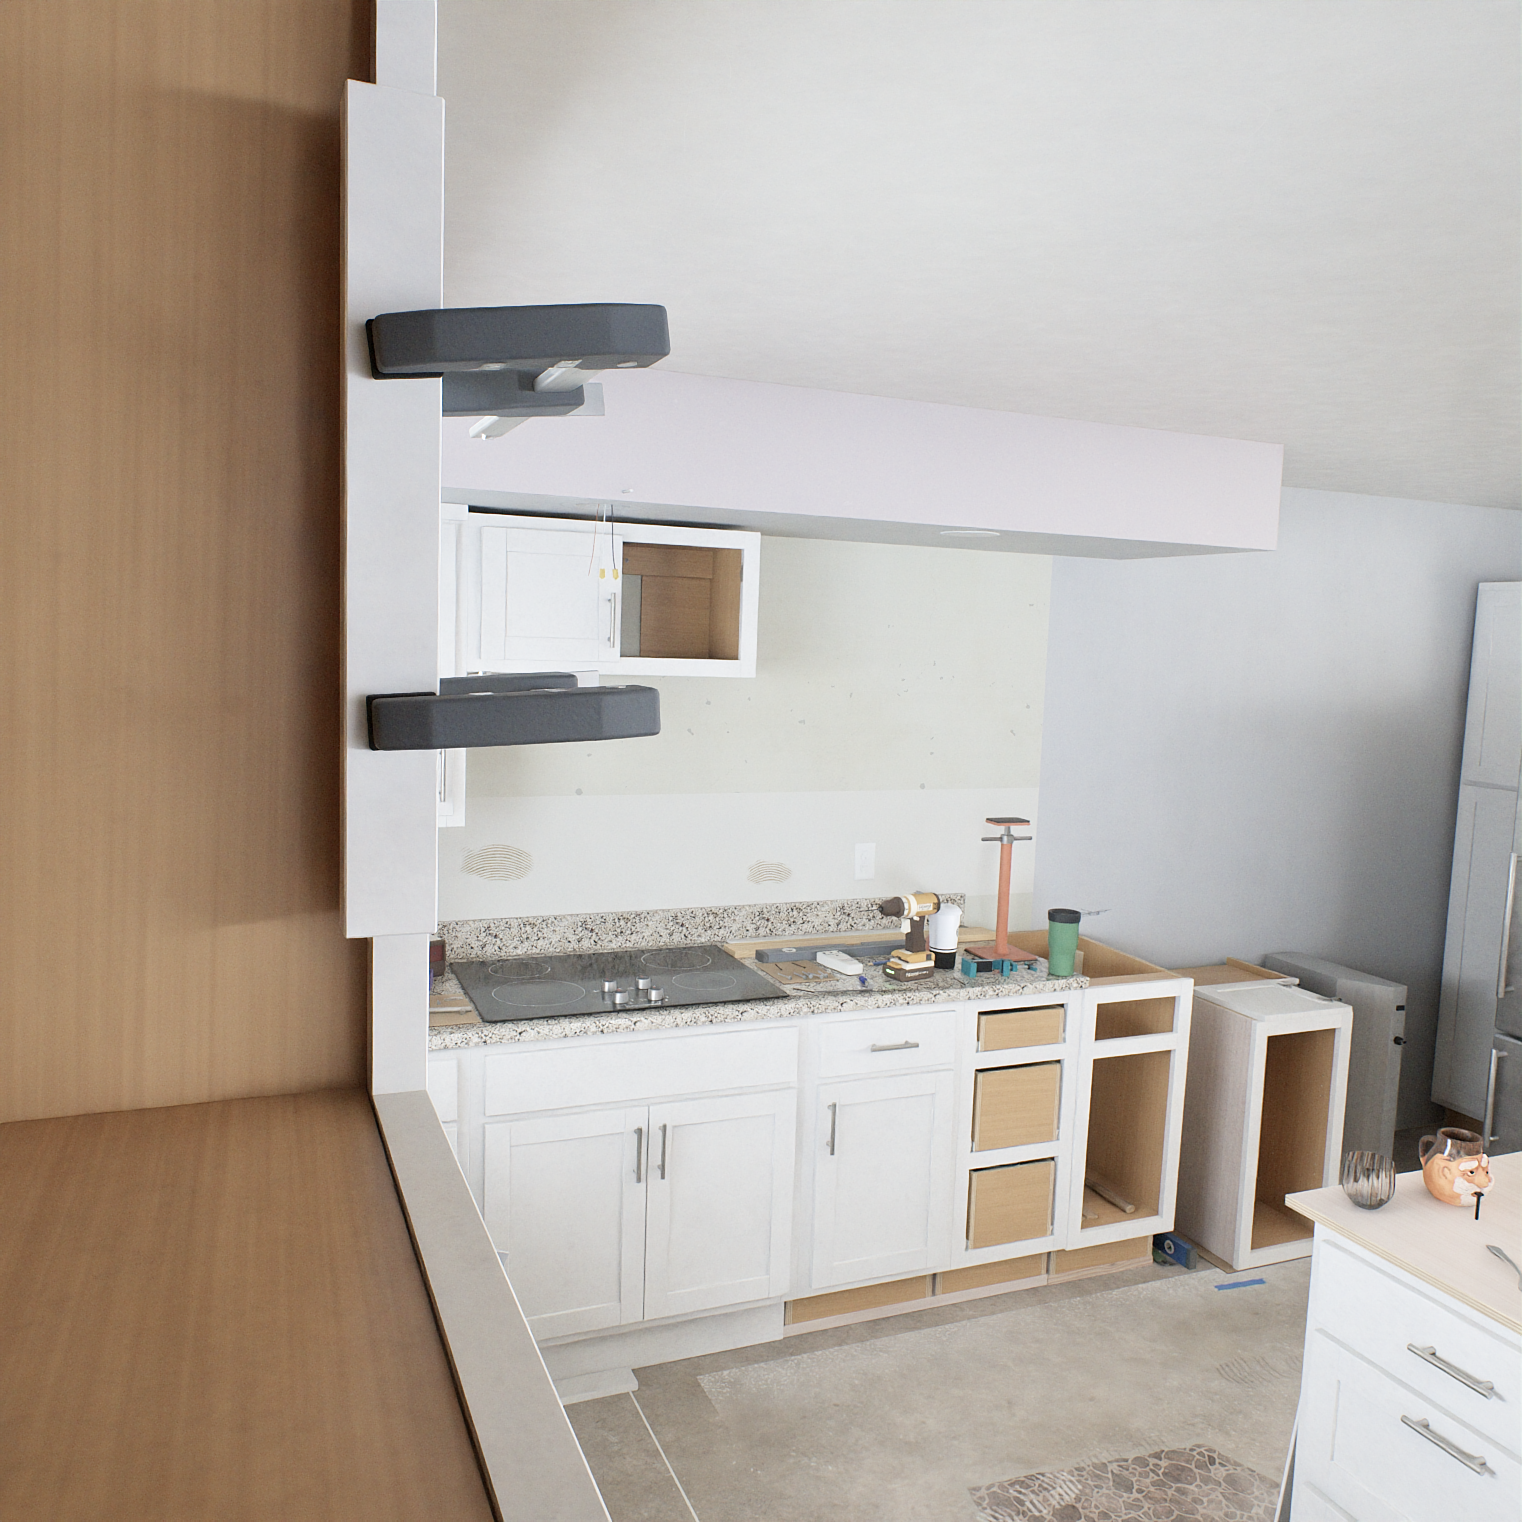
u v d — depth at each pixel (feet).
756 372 9.165
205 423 1.368
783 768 12.375
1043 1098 11.464
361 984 1.497
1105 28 3.873
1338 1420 6.945
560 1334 9.811
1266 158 4.849
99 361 1.323
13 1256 1.085
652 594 11.644
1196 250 5.999
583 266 6.627
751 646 11.025
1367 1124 13.913
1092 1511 8.911
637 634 11.653
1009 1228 11.477
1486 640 15.489
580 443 9.019
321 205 1.389
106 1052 1.398
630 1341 10.383
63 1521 0.772
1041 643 13.378
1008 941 13.432
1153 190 5.232
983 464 10.312
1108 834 13.996
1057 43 3.981
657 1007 9.982
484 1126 9.429
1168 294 6.763
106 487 1.338
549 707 1.329
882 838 12.891
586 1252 9.848
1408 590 15.346
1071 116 4.527
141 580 1.361
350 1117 1.413
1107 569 13.602
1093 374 8.828
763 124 4.696
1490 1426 6.079
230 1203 1.197
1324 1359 6.998
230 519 1.388
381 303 1.307
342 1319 1.005
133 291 1.328
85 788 1.362
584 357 1.311
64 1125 1.364
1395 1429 6.606
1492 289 6.462
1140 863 14.214
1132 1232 12.042
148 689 1.375
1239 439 11.297
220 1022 1.441
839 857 12.723
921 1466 9.337
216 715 1.404
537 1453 0.835
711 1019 9.980
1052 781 13.627
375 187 1.293
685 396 9.280
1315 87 4.226
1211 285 6.568
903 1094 10.790
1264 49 3.972
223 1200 1.202
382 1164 1.294
